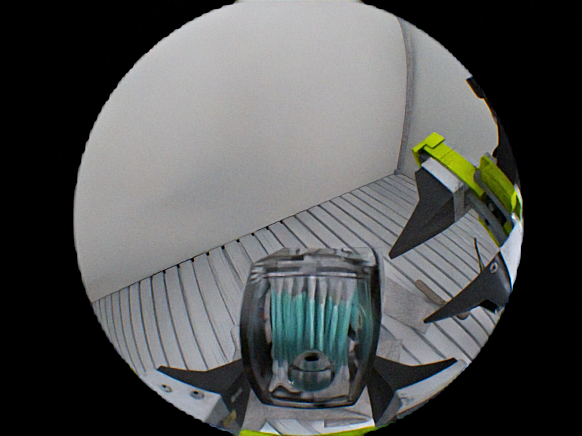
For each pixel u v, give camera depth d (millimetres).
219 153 370
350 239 486
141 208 324
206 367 254
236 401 61
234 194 438
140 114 237
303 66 353
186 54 220
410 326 295
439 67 385
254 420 175
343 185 624
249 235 513
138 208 320
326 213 571
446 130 508
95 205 244
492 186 79
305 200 568
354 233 509
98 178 229
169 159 317
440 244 446
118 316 289
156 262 399
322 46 340
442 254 420
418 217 122
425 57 406
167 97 253
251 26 243
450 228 490
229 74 292
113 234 300
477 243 428
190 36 194
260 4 200
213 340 297
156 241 377
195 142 331
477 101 325
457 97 400
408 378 55
